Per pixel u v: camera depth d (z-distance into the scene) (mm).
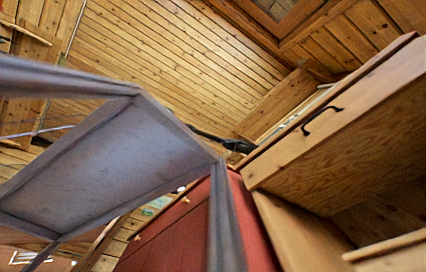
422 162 386
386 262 215
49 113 1792
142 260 543
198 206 501
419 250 203
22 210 635
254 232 342
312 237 350
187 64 1518
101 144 464
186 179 489
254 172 457
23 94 150
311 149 352
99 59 1500
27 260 3699
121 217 1577
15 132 1495
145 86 1629
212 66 1526
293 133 444
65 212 640
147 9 1302
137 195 582
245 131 1516
